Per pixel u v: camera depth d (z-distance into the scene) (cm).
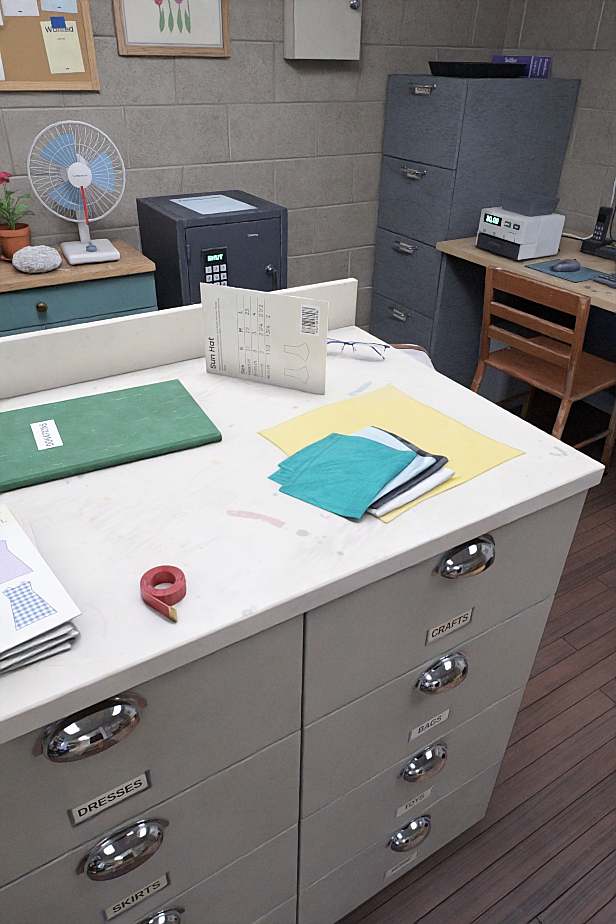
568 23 267.3
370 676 81.5
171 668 59.2
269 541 70.7
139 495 77.4
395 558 69.7
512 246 241.5
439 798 115.2
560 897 127.7
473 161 258.2
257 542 70.5
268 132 257.9
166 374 105.8
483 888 128.7
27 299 204.5
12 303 202.8
